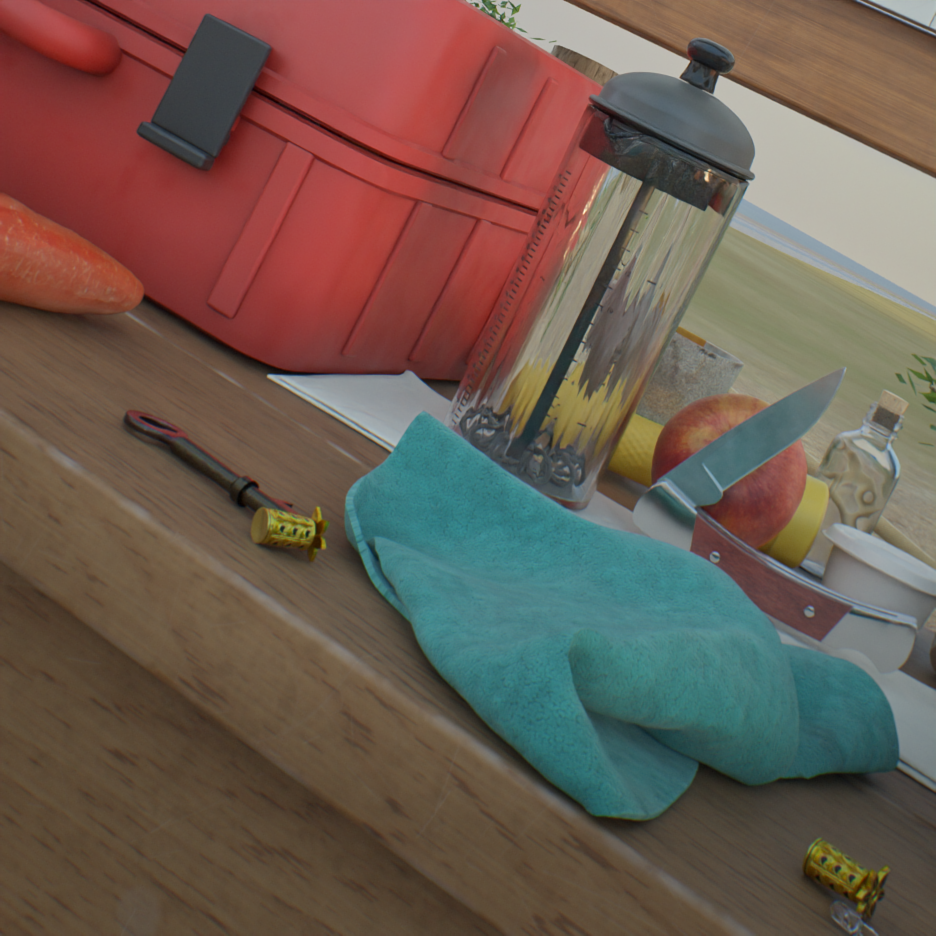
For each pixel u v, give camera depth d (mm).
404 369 862
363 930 481
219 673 478
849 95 1051
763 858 473
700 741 505
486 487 584
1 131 791
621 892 430
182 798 507
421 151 764
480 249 881
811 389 751
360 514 569
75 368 605
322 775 462
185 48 771
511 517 579
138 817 510
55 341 626
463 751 451
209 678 478
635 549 568
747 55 1077
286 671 471
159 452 558
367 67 745
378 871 484
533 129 870
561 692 452
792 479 772
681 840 456
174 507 513
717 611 550
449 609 503
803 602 737
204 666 480
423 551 569
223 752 506
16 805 524
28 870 518
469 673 468
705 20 1091
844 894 467
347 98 745
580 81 912
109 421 564
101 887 510
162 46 774
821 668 610
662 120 747
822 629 735
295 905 489
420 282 831
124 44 779
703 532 750
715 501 755
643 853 434
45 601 535
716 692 502
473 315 912
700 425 776
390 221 772
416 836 450
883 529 1401
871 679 615
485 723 468
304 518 526
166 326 738
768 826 501
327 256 744
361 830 488
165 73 771
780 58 1070
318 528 528
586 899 433
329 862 489
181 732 512
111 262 672
